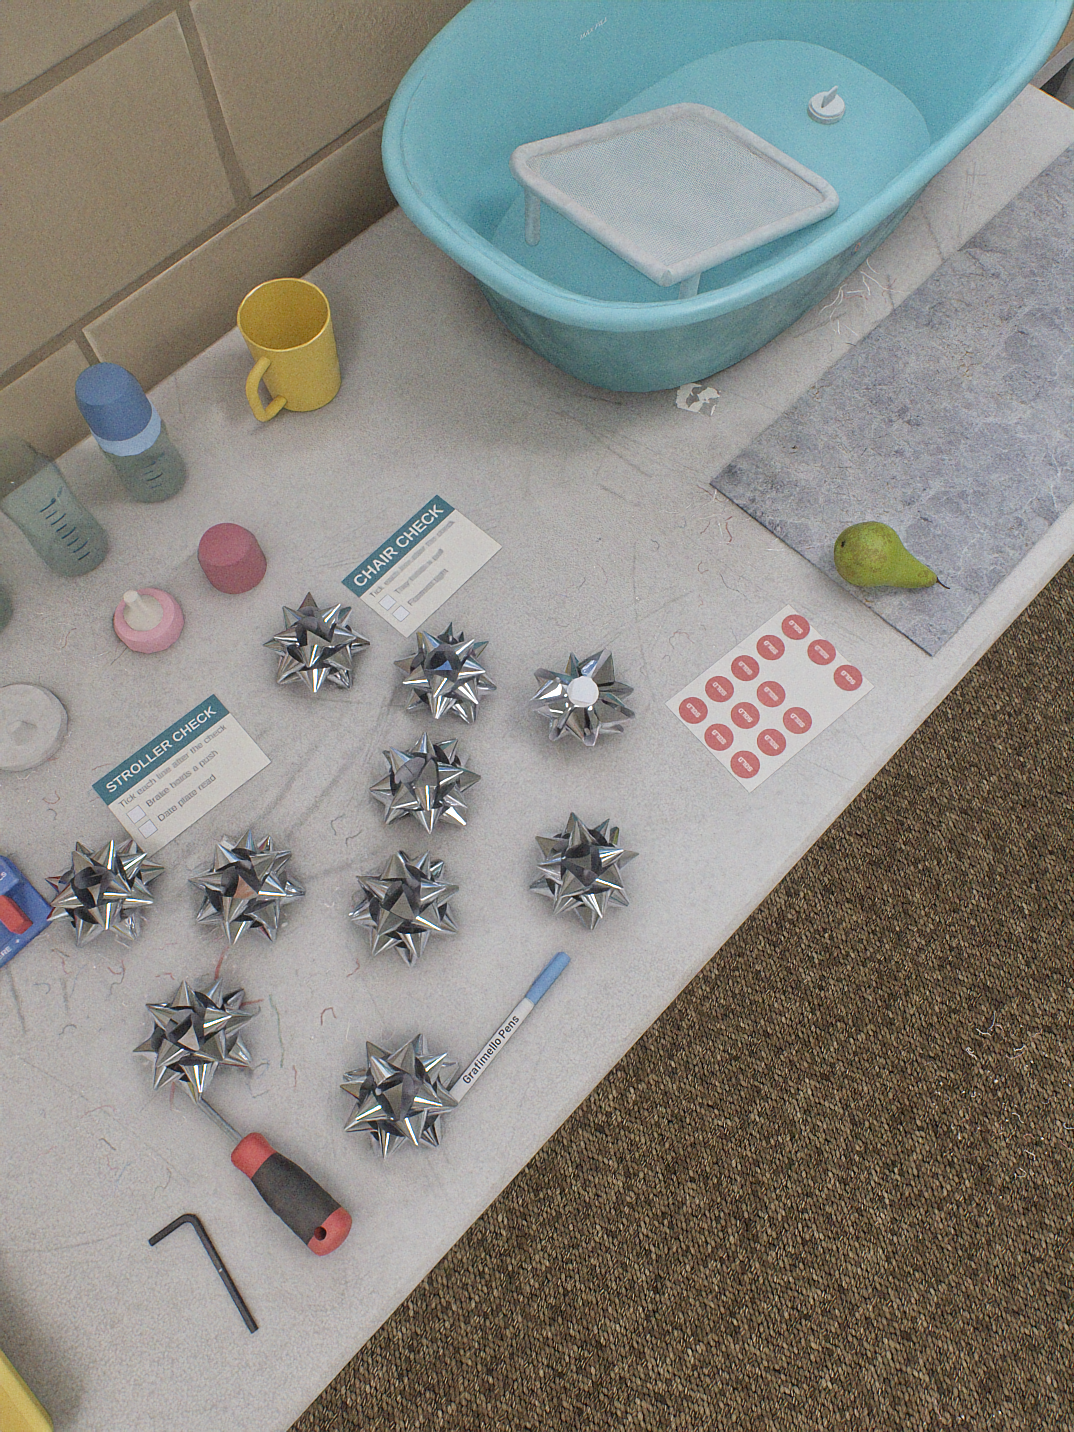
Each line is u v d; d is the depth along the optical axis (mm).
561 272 1077
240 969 827
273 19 903
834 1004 1531
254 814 874
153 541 970
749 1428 1340
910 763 1666
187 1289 746
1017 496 978
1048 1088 1487
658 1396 1353
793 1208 1433
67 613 944
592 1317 1386
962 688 1712
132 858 824
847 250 963
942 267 1079
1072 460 992
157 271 992
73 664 925
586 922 829
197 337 1083
